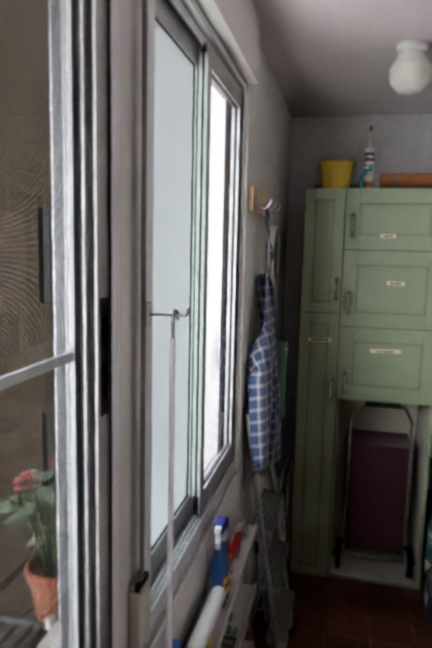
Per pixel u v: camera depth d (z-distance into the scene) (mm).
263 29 1946
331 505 3024
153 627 1203
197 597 1543
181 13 1230
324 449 2974
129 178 942
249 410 2092
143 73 930
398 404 2909
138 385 1036
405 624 2696
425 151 3097
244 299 2025
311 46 2098
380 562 3196
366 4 1731
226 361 1972
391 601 2871
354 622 2702
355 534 3117
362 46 2086
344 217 2805
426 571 2876
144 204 966
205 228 1492
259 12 1807
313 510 3038
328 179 2850
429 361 2800
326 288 2875
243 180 1942
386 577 3050
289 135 3181
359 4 1732
